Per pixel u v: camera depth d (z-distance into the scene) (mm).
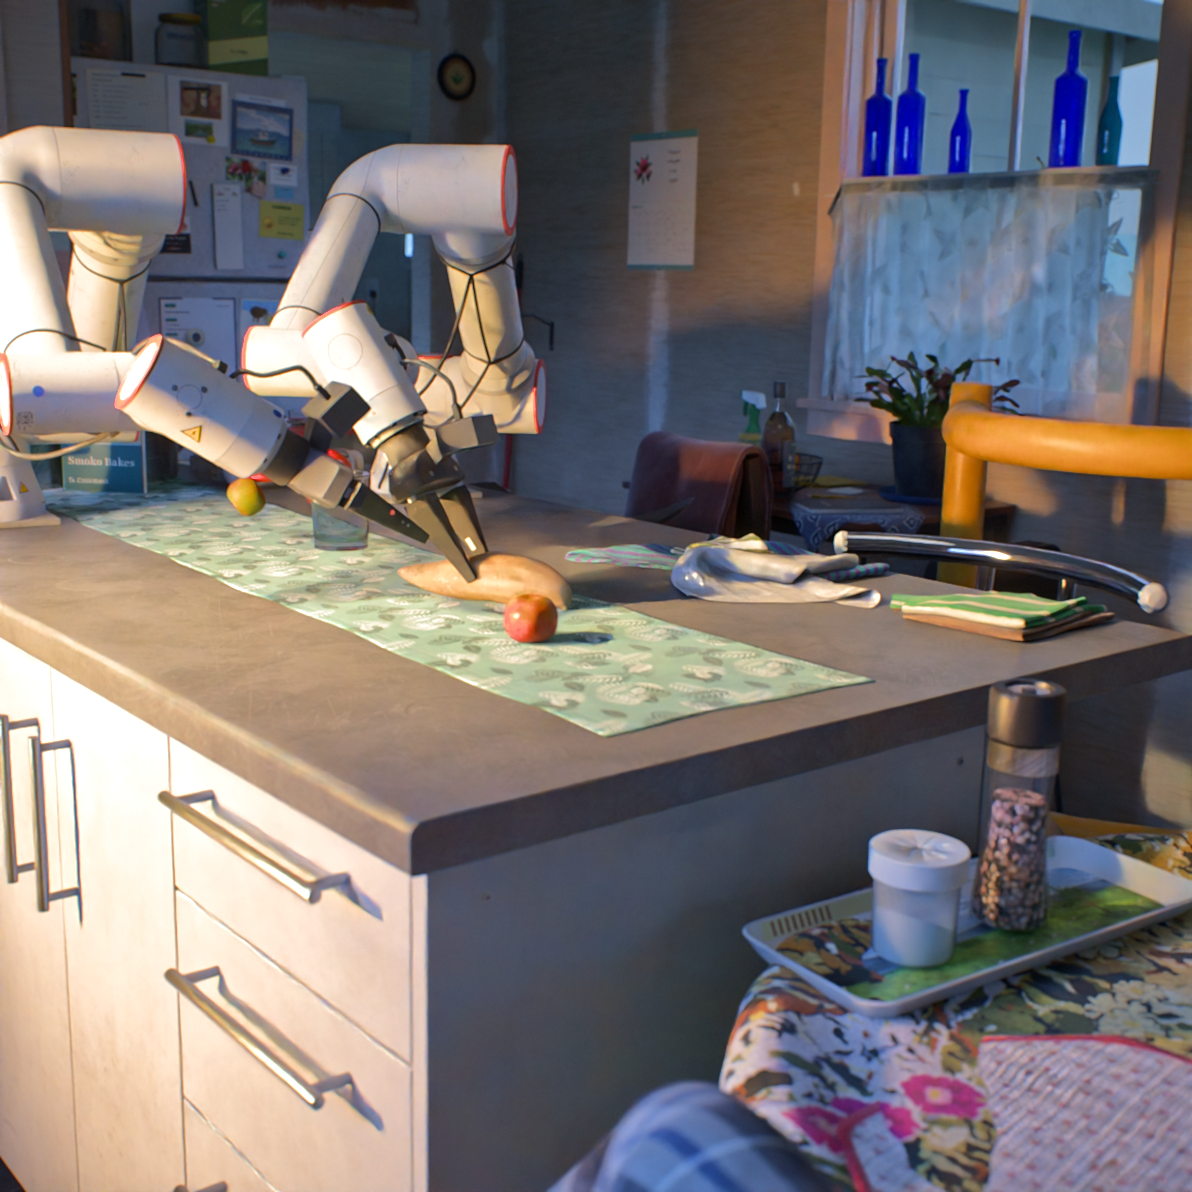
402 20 4829
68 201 1722
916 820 1355
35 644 1505
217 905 1298
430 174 1968
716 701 1268
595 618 1568
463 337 2234
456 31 4958
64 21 3204
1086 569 1804
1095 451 2345
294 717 1202
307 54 6196
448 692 1283
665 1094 657
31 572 1750
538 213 4998
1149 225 3297
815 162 4043
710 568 1761
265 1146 1277
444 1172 1077
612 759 1113
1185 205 3249
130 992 1487
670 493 3492
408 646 1435
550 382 5051
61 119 3234
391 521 1509
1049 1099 950
